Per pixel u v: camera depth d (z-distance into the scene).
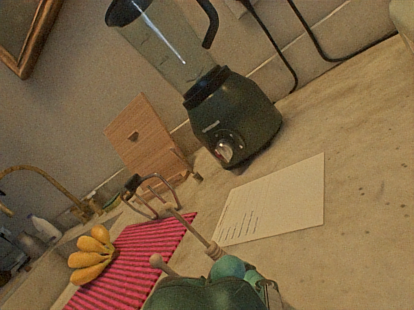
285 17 0.579
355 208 0.262
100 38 0.766
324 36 0.557
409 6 0.305
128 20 0.447
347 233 0.247
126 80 0.824
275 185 0.390
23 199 1.616
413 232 0.208
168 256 0.449
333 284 0.220
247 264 0.249
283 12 0.575
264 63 0.634
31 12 0.778
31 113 1.084
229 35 0.641
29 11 0.779
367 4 0.503
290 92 0.647
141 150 0.810
